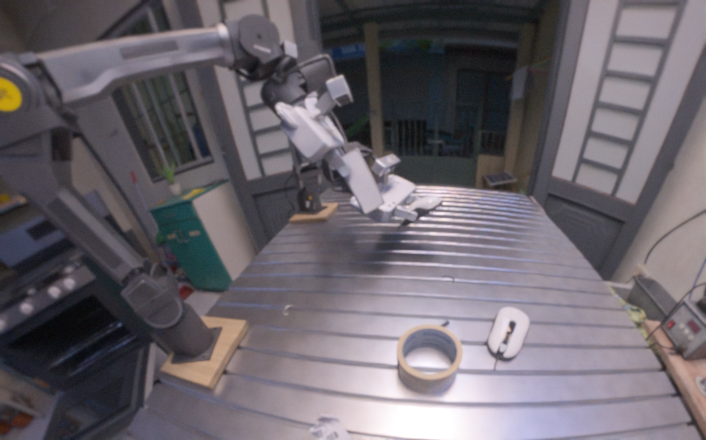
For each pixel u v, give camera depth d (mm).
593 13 481
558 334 374
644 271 966
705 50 317
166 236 1396
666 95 497
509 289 467
